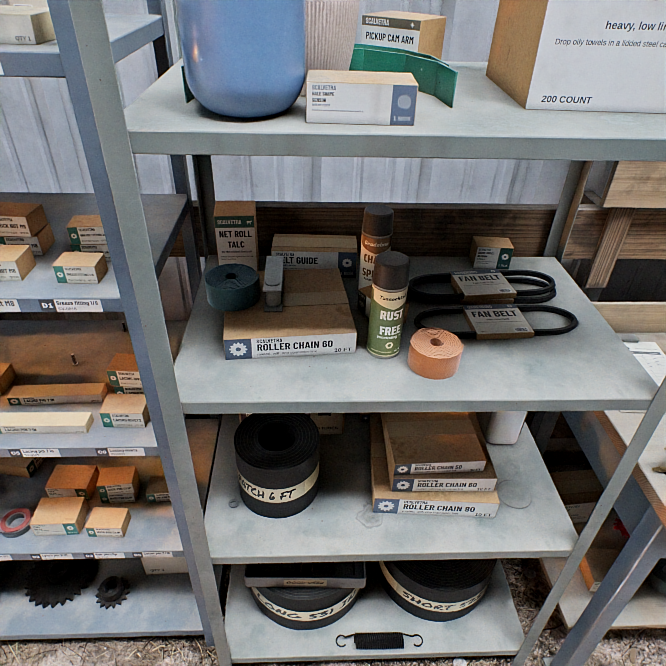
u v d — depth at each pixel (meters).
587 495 1.694
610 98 0.752
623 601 1.273
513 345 1.050
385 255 0.920
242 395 0.914
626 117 0.740
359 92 0.650
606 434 1.309
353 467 1.396
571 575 1.279
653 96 0.749
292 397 0.913
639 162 1.213
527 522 1.274
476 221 1.323
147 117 0.676
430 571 1.526
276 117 0.692
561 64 0.728
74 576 1.654
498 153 0.664
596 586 1.532
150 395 0.987
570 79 0.739
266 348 0.985
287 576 1.501
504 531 1.252
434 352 0.944
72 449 1.071
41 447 1.066
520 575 1.814
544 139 0.655
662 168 1.224
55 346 1.330
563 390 0.946
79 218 0.941
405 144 0.653
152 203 1.177
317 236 1.269
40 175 1.413
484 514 1.274
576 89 0.746
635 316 1.478
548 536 1.245
